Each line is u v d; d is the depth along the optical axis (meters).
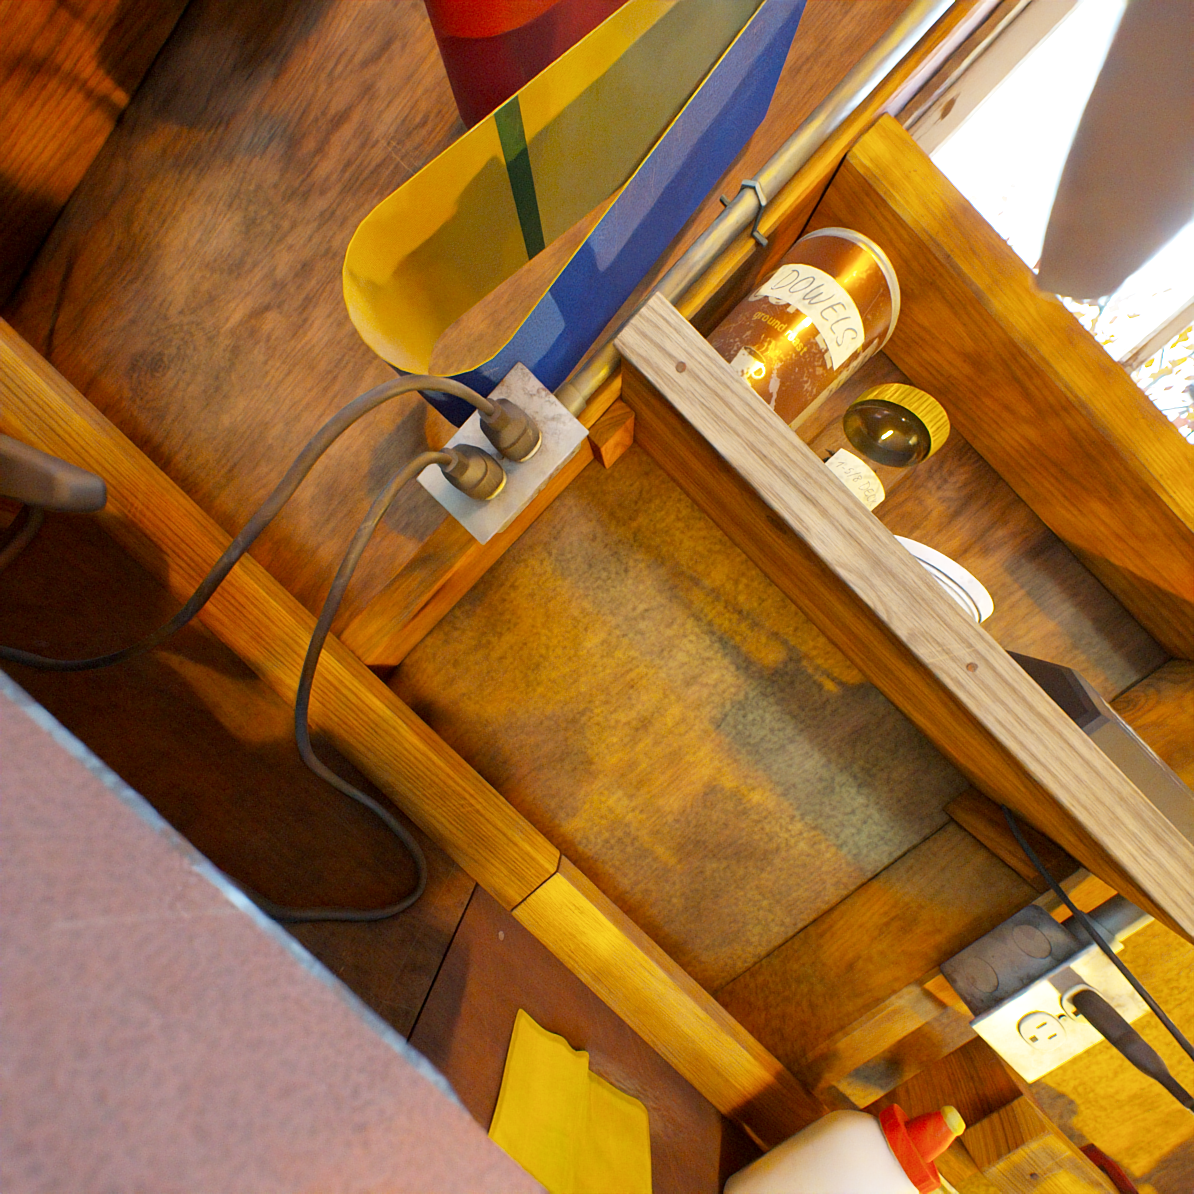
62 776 0.055
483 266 0.288
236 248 0.365
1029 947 0.277
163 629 0.189
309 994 0.057
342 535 0.392
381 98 0.340
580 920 0.300
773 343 0.219
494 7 0.211
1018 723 0.200
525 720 0.402
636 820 0.407
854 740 0.379
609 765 0.401
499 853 0.298
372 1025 0.062
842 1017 0.331
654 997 0.304
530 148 0.238
